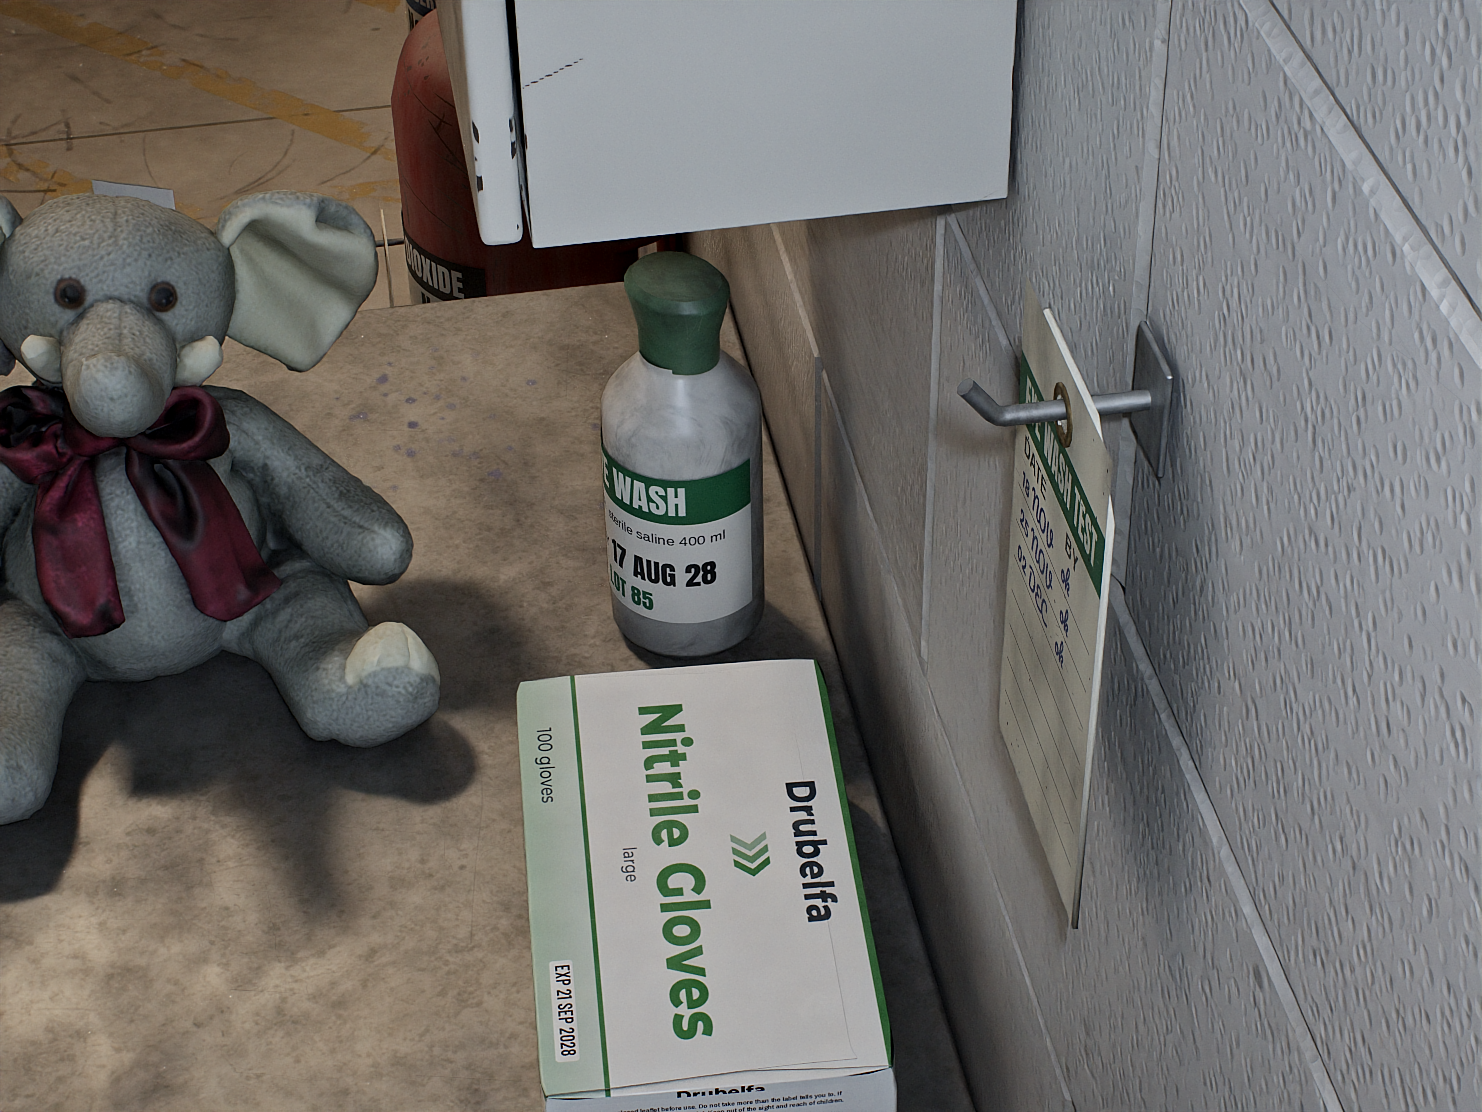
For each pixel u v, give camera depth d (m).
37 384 1.209
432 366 1.395
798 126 0.785
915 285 0.970
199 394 1.151
